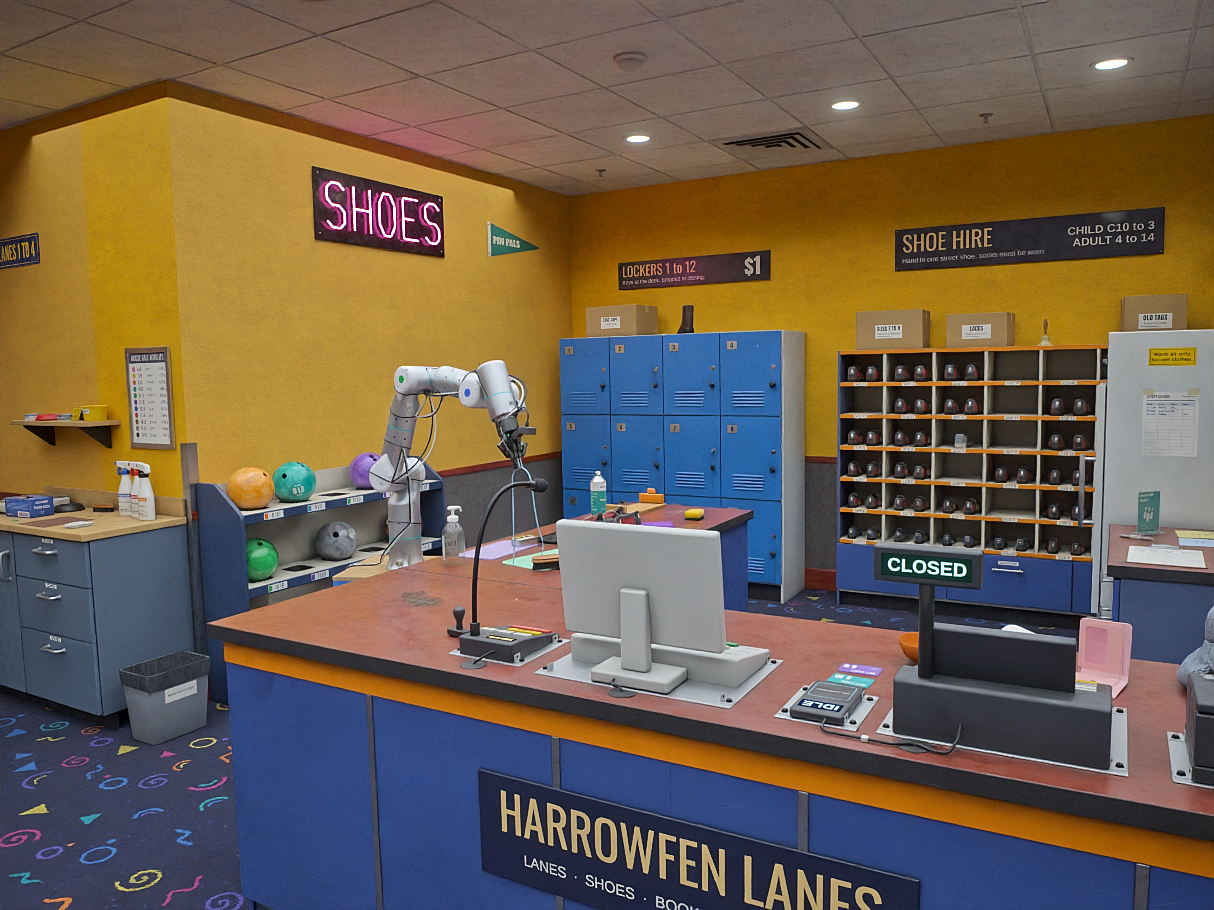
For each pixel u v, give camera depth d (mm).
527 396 6507
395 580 2815
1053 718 1429
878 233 5785
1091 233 5166
